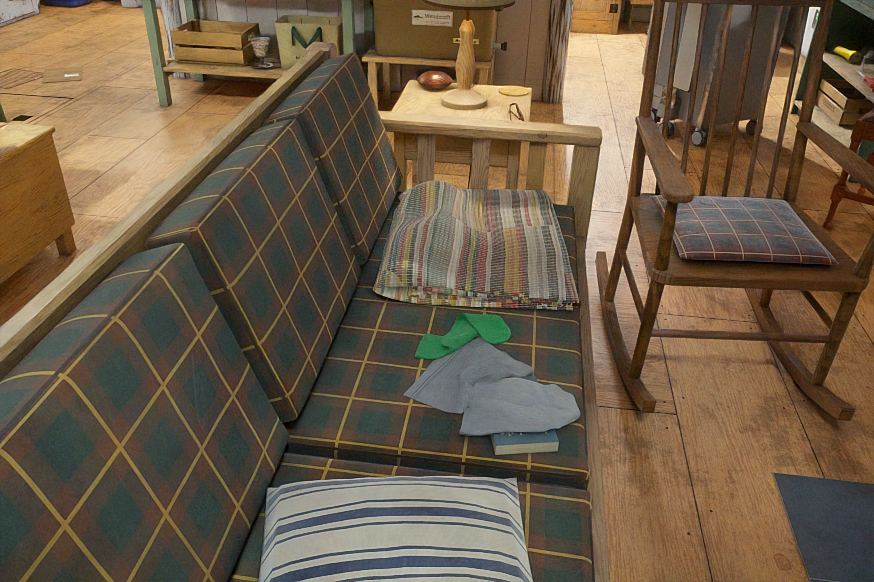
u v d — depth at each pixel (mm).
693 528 1635
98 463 794
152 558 843
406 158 2230
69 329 861
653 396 2017
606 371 2106
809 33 5181
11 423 717
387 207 1916
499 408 1287
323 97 1646
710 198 2025
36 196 2368
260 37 3867
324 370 1421
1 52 4792
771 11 3460
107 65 4599
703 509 1682
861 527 1644
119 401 844
